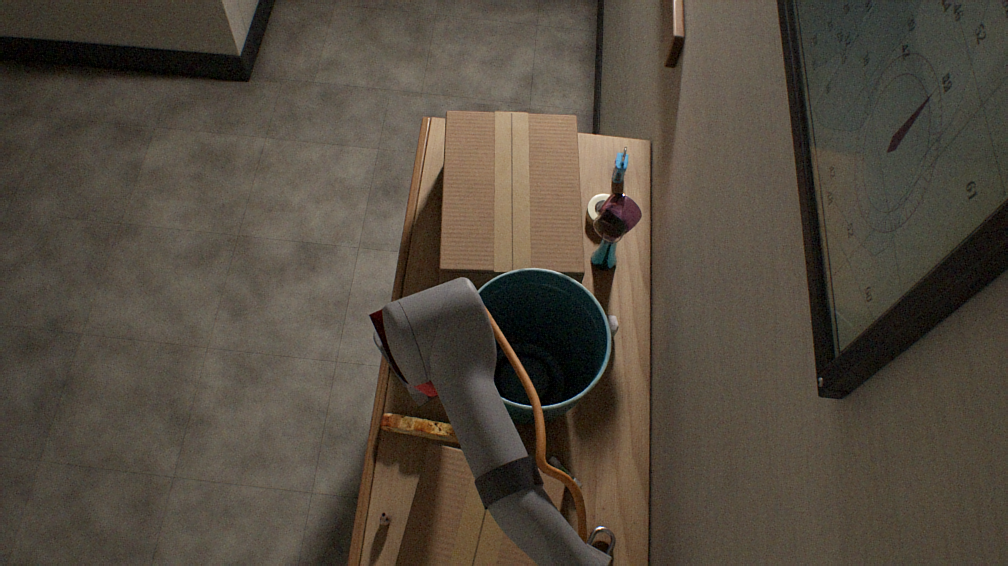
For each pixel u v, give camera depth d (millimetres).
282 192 2083
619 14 1930
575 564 519
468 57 2336
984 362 365
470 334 581
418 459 1050
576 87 2311
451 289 595
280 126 2179
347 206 2077
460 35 2373
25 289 1909
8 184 2041
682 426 922
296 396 1835
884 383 460
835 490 508
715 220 872
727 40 893
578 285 994
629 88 1636
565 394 1084
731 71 865
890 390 452
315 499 1732
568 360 1094
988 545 346
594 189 1263
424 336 577
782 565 581
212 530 1686
